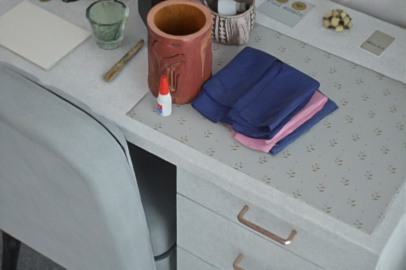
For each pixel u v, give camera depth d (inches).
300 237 51.06
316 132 52.08
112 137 50.00
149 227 62.53
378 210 47.48
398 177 49.39
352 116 53.22
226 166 49.82
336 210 47.43
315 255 51.37
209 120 52.70
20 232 68.03
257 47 58.24
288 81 53.45
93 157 48.67
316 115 52.20
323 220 46.88
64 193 53.14
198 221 57.08
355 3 62.46
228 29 56.82
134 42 58.42
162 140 51.33
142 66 56.51
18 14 60.17
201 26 52.76
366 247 45.56
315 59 57.39
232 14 57.82
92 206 51.82
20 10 60.53
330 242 47.14
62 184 51.98
